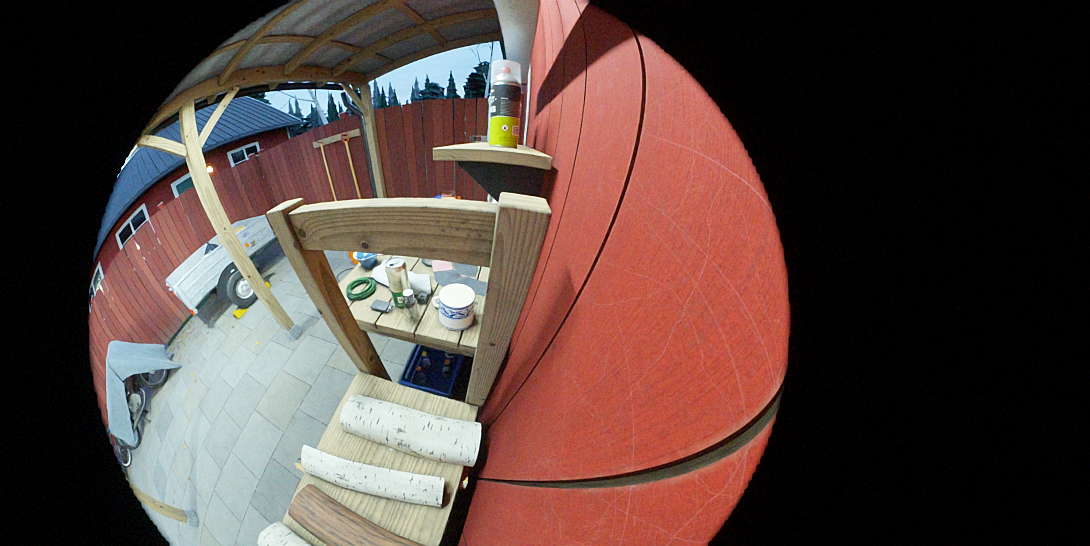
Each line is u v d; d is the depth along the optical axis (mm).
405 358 1489
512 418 301
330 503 299
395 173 2238
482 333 269
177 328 1729
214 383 1290
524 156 254
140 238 808
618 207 100
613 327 98
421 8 379
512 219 151
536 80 430
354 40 622
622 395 77
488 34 769
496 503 217
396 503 329
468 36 832
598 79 76
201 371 1364
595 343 117
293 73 673
